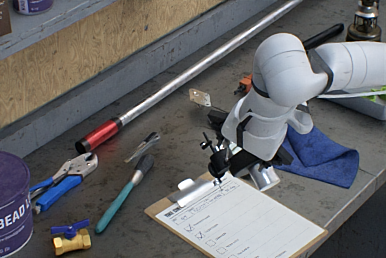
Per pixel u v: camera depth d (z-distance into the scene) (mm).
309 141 2029
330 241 2447
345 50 1289
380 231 2308
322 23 2562
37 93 2001
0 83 1898
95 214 1859
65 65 2042
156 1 2227
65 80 2061
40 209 1869
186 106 2202
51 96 2042
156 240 1790
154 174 1972
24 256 1754
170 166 1997
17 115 1975
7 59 1889
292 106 1348
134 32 2201
